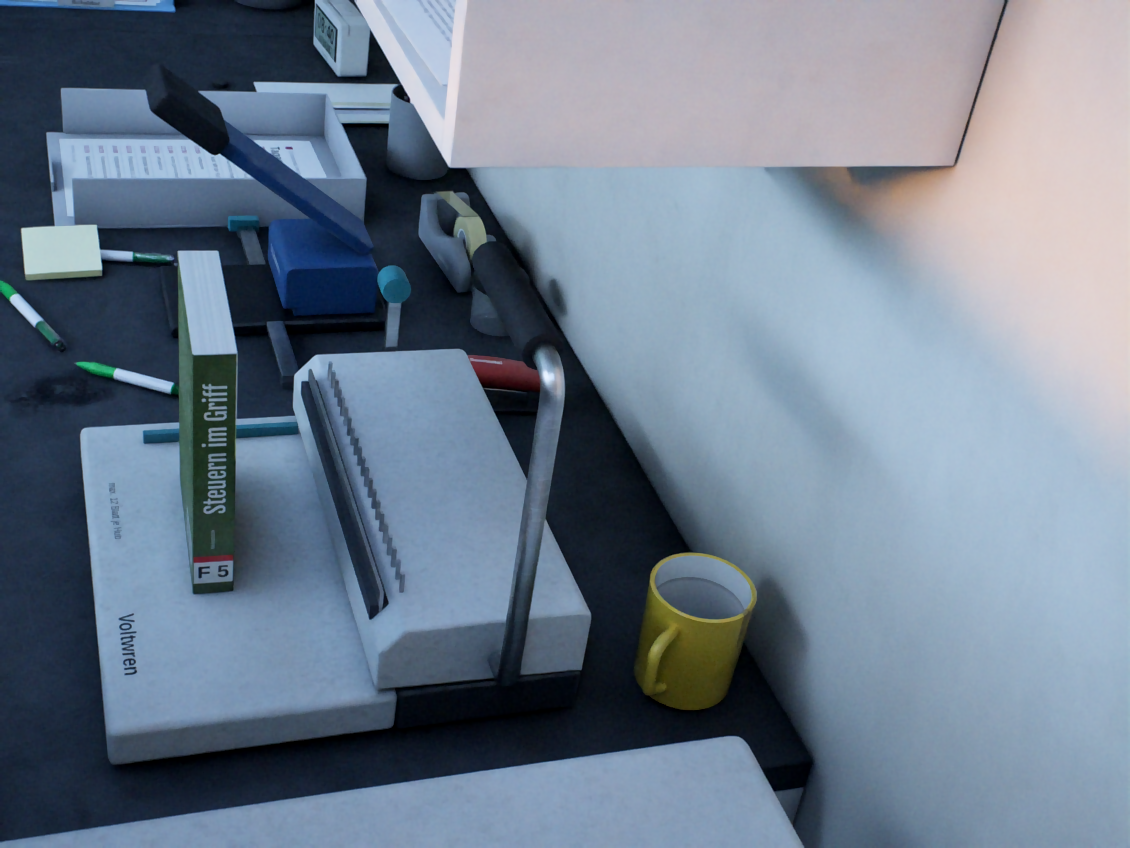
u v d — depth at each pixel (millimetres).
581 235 1555
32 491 1272
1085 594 825
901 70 862
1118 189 781
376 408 1262
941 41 860
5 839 974
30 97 1938
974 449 915
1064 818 856
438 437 1239
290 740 1063
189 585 1138
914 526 984
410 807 912
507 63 784
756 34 820
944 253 933
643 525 1353
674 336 1341
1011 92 860
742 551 1235
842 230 1049
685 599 1192
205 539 1103
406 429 1242
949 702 959
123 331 1503
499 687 1098
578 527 1336
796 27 825
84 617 1154
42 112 1906
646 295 1397
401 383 1300
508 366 1457
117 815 1002
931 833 989
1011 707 896
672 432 1359
